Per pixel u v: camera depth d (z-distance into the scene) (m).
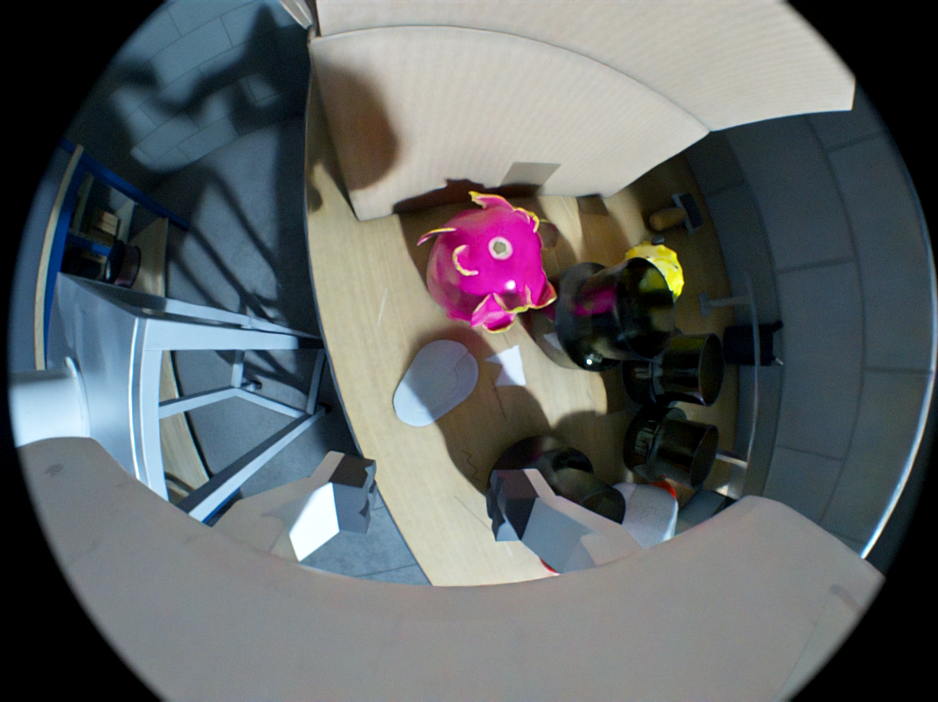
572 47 0.054
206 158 0.662
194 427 0.746
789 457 0.253
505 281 0.149
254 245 0.844
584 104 0.097
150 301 0.244
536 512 0.059
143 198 0.316
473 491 0.217
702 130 0.104
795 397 0.250
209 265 0.766
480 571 0.222
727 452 0.312
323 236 0.178
